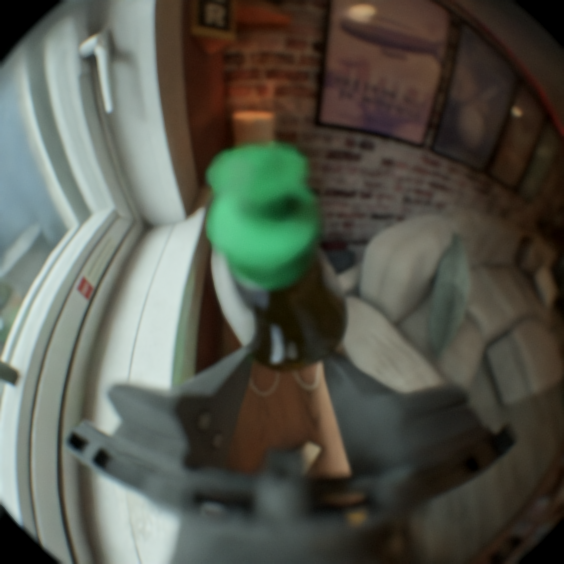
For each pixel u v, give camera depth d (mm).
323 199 1074
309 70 533
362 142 816
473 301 1029
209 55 287
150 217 244
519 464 467
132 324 155
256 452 304
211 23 159
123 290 179
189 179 267
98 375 117
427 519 467
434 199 1122
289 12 273
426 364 556
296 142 799
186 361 222
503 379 915
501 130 606
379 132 758
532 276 1246
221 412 70
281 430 337
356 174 961
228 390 78
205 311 400
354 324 663
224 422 72
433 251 643
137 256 214
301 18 331
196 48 201
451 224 818
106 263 170
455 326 656
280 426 343
